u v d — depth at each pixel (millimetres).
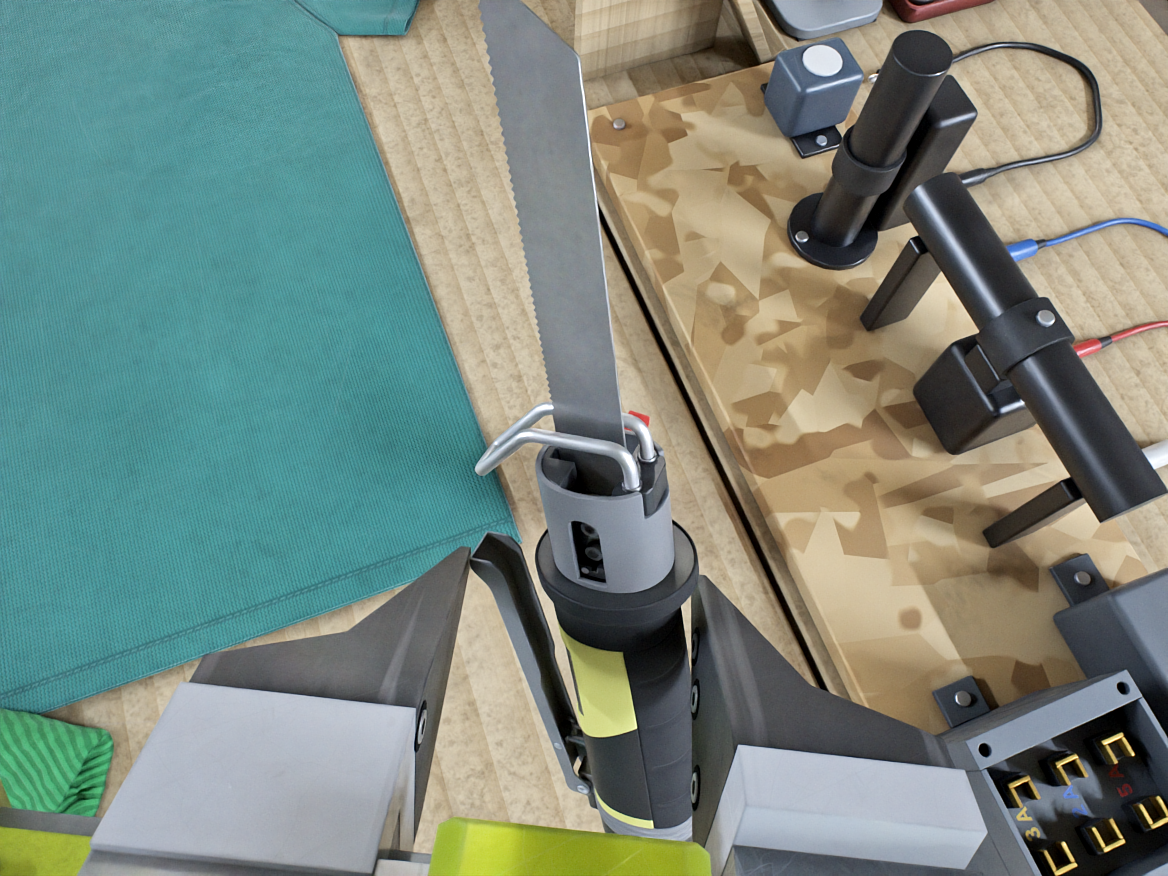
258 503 500
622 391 543
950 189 449
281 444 514
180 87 616
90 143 594
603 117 606
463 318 559
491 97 632
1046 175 626
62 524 490
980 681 465
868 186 505
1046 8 693
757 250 568
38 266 554
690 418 538
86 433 512
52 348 532
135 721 455
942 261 451
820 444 516
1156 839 386
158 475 504
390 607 168
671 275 557
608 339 144
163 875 113
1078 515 505
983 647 472
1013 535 471
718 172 592
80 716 455
